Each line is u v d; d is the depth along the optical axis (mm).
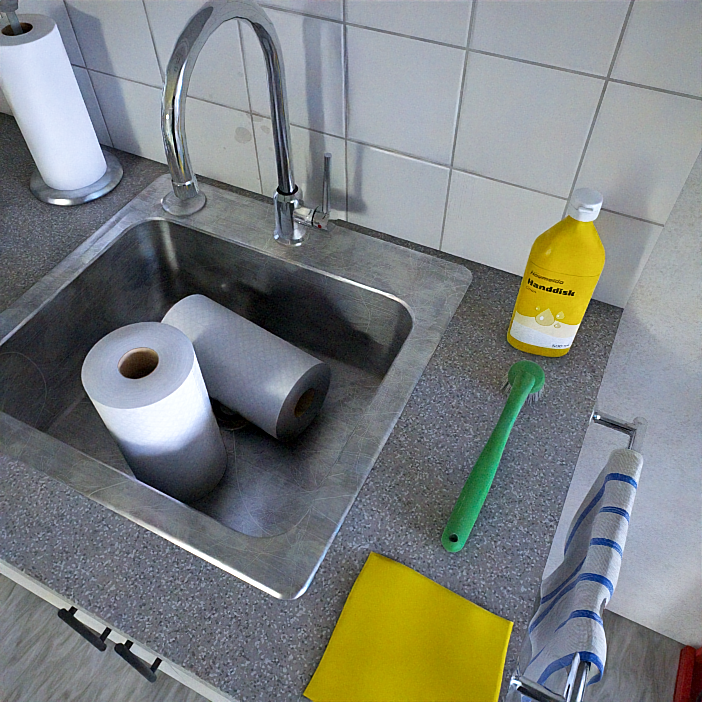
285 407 823
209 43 830
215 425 810
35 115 884
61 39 868
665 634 1418
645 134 657
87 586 604
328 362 992
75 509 655
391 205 884
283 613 586
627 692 1351
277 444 898
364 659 555
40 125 896
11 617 1462
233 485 857
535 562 614
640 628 1433
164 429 705
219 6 593
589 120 673
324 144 862
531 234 811
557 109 681
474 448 696
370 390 956
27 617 1461
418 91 741
